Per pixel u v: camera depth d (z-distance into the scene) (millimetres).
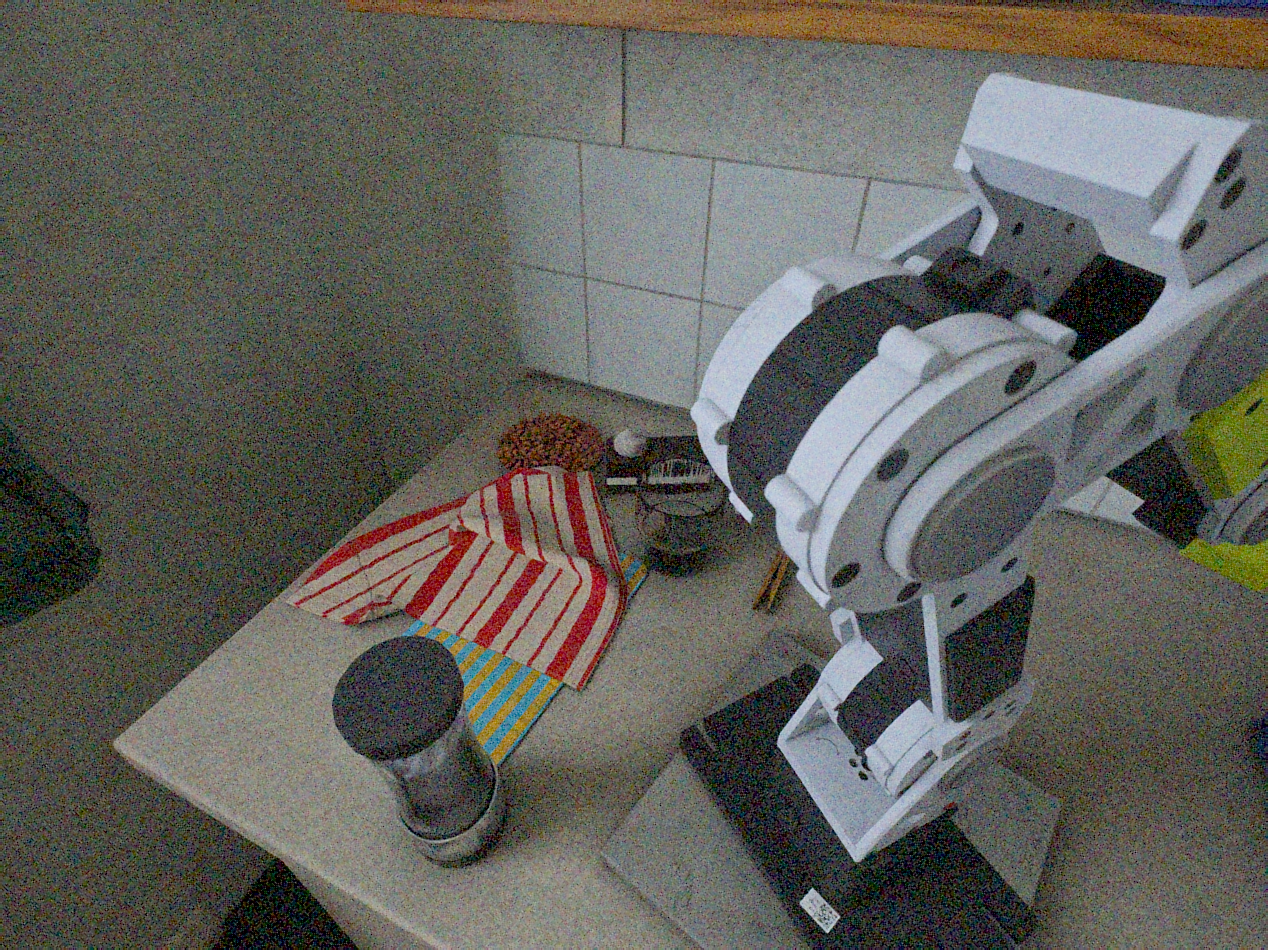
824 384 155
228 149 813
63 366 716
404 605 585
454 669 344
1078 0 380
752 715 493
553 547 632
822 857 387
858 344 154
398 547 650
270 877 1219
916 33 360
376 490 1240
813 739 399
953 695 258
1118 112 145
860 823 362
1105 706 529
